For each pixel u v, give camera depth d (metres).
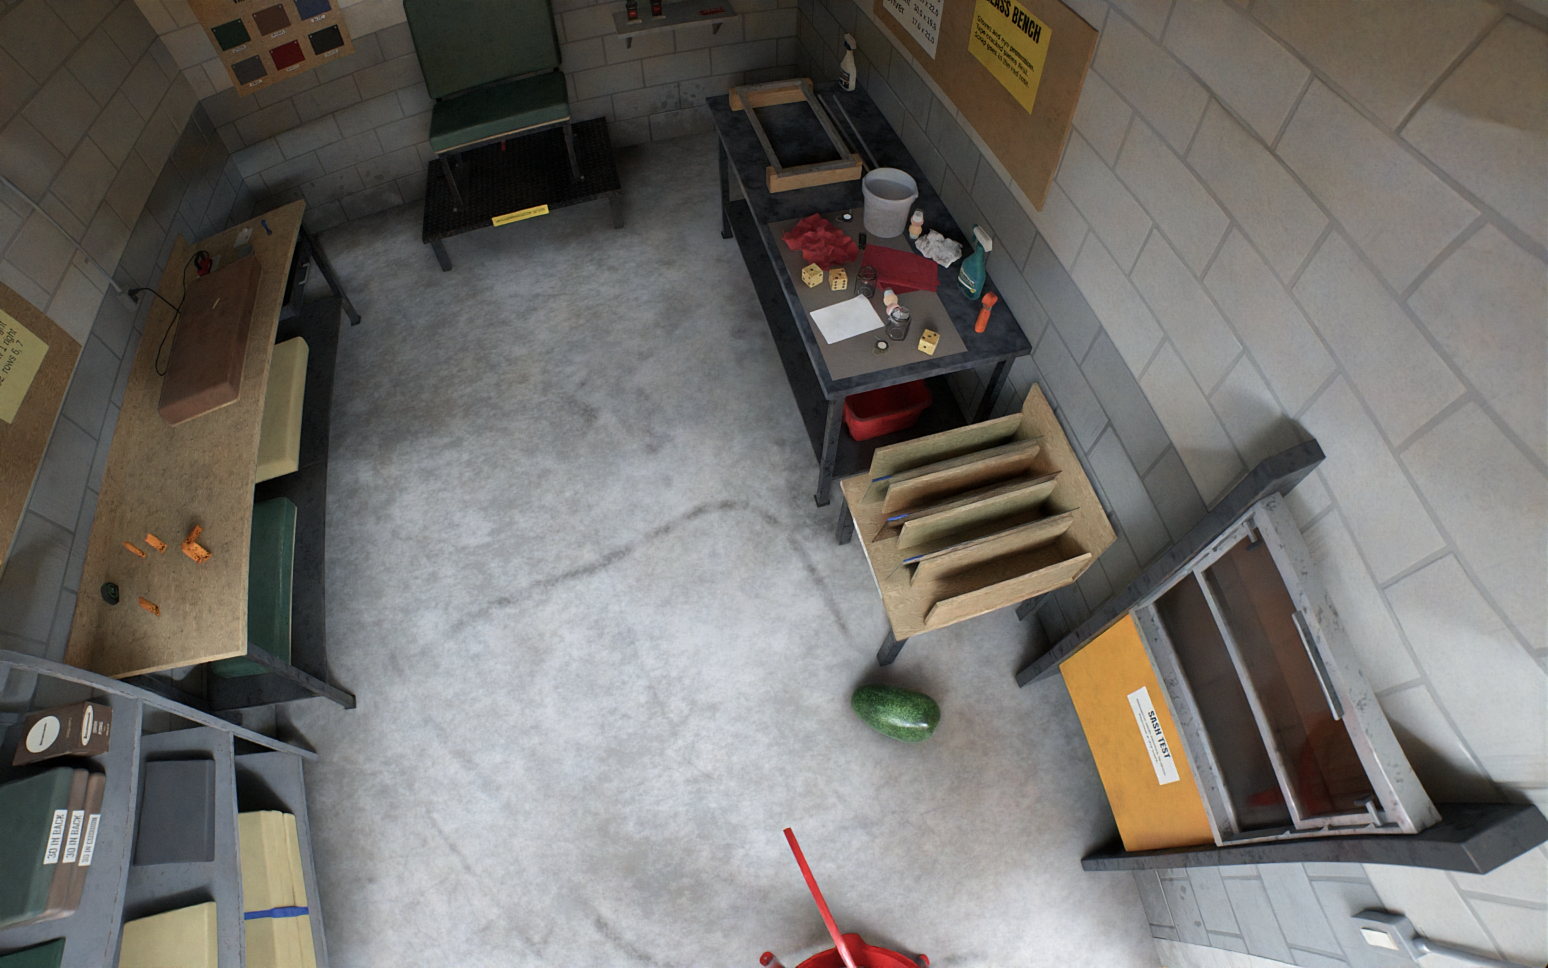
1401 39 0.806
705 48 3.830
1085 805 2.369
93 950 1.194
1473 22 0.722
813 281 2.467
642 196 4.028
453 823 2.357
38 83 1.912
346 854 2.255
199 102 2.930
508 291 3.669
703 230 3.869
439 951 2.093
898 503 2.460
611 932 2.177
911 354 2.337
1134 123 1.533
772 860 2.321
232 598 1.903
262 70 2.943
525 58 3.288
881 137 2.951
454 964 2.072
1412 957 1.030
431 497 3.055
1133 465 1.944
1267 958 1.471
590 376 3.375
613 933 2.176
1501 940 0.915
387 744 2.499
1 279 1.687
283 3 2.699
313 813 2.326
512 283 3.698
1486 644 0.876
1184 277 1.536
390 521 2.995
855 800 2.427
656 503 3.037
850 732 2.555
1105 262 1.844
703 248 3.796
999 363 2.496
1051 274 2.134
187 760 1.793
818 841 2.354
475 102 3.317
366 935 2.095
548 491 3.069
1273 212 1.188
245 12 2.650
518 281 3.704
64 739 1.347
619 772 2.482
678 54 3.819
